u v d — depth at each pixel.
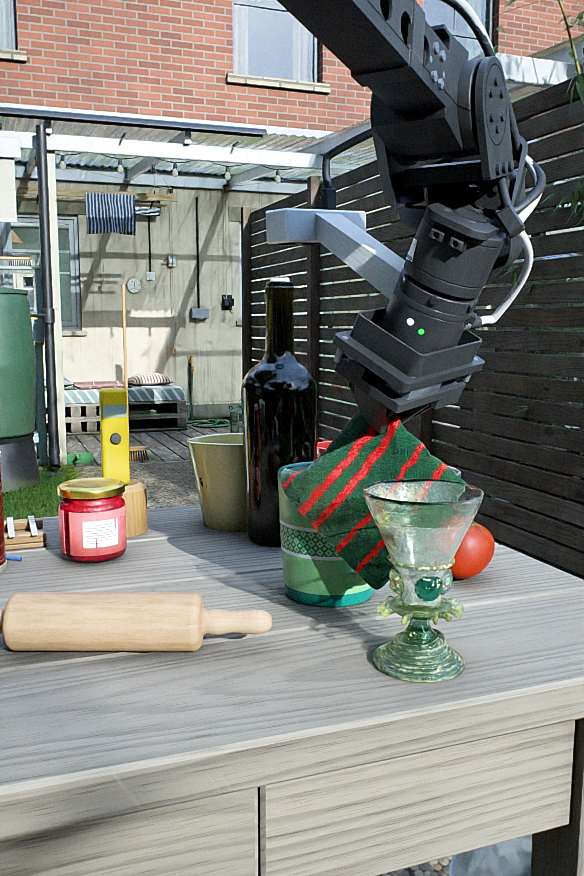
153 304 8.252
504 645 0.587
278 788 0.520
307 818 0.531
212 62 8.126
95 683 0.525
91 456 5.925
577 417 2.658
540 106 2.749
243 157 5.828
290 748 0.460
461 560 0.712
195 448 0.908
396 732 0.484
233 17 8.245
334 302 4.469
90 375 8.127
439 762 0.563
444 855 0.576
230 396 8.675
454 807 0.573
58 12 7.562
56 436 5.505
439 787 0.566
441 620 0.637
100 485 0.789
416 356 0.538
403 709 0.490
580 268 2.607
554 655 0.569
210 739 0.454
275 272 5.350
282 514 0.677
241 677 0.535
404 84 0.444
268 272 5.482
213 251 8.395
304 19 0.378
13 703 0.497
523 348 2.909
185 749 0.444
